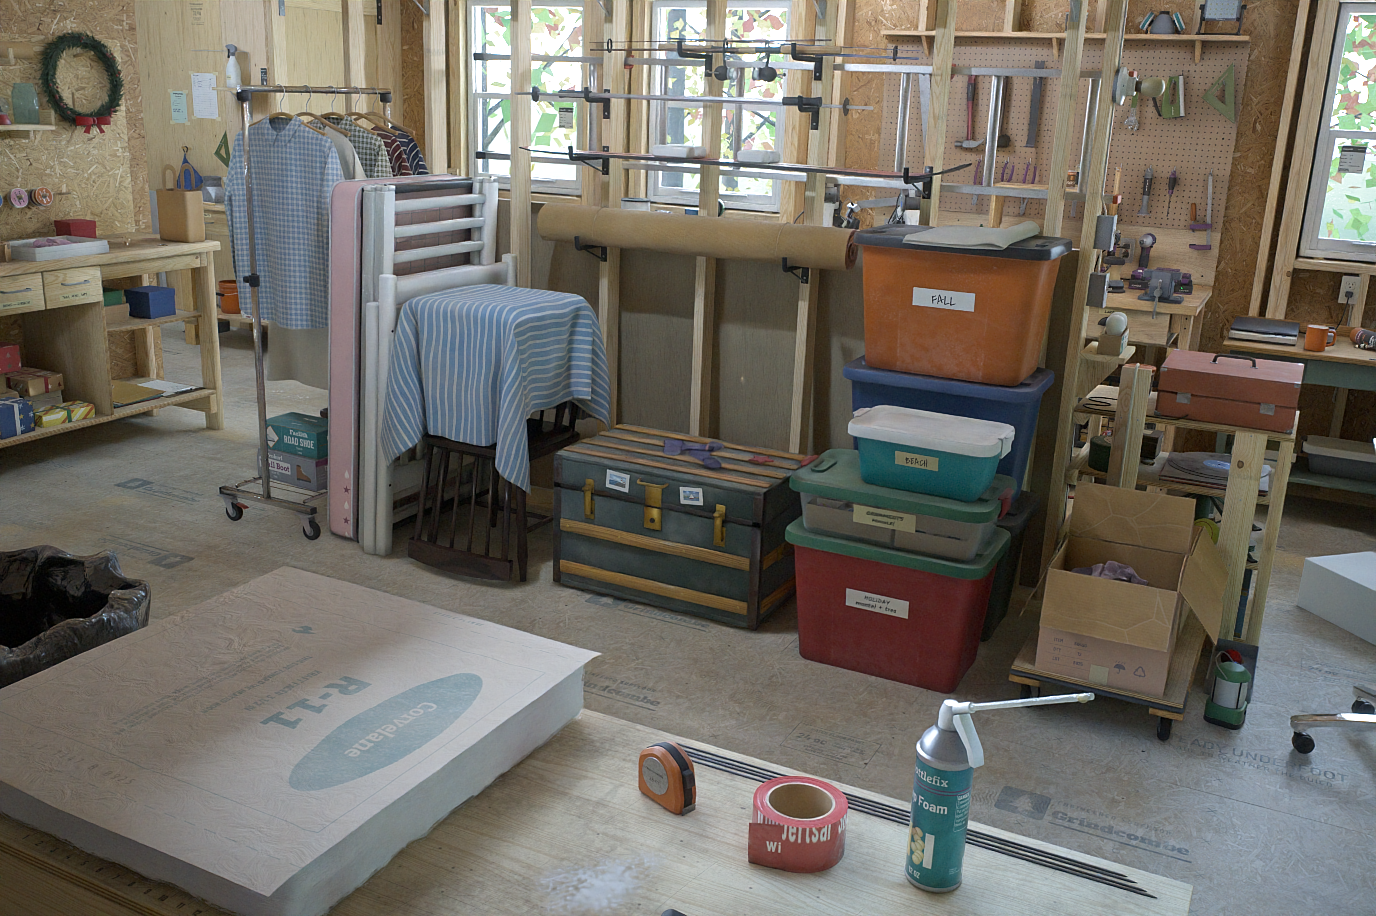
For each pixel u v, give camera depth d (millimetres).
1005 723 3472
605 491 4107
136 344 6124
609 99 4531
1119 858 2871
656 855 1464
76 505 4905
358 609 1885
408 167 4741
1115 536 3598
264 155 4518
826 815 1450
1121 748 3362
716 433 4844
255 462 5530
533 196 7115
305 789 1406
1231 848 2927
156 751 1471
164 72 8177
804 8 6150
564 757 1669
